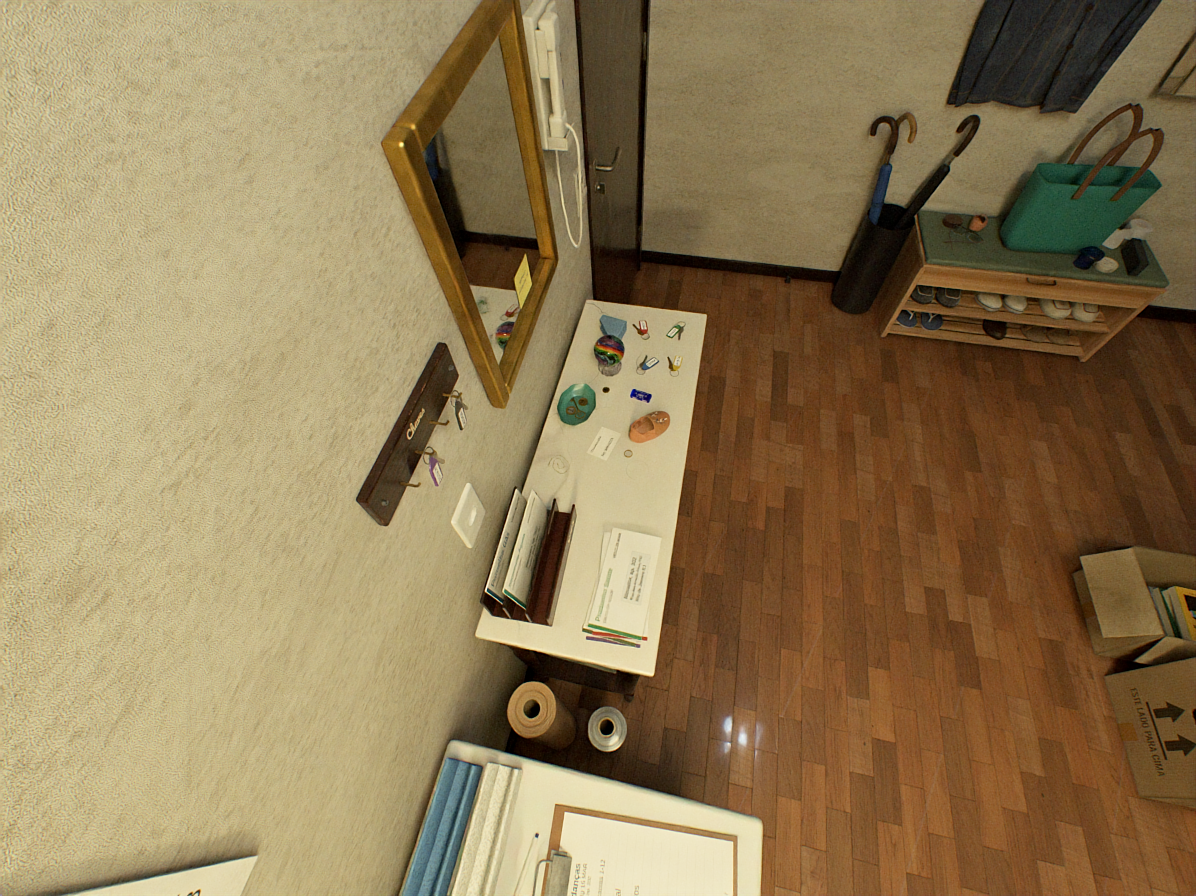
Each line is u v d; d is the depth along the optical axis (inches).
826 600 72.53
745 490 82.30
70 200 11.71
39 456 11.90
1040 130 78.83
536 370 49.56
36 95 10.85
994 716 64.17
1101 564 66.60
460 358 32.81
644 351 57.09
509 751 61.44
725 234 104.43
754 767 62.06
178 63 13.50
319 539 22.09
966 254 84.25
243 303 16.57
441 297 29.16
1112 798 59.35
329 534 22.70
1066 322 90.06
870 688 66.31
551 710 45.17
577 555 44.48
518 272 38.90
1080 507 78.94
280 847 22.81
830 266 105.42
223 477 16.87
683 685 67.18
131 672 14.86
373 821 31.15
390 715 31.13
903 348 97.55
